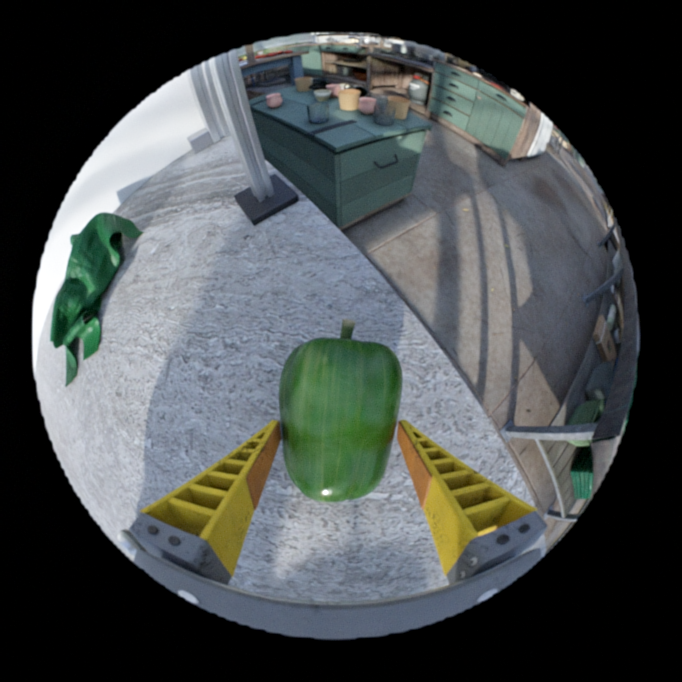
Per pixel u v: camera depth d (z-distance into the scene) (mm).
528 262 1165
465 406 197
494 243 1198
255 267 239
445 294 1114
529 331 1050
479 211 1267
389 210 1260
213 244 251
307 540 168
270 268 238
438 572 147
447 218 1244
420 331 217
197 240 255
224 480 84
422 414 197
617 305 751
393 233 1214
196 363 214
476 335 1055
